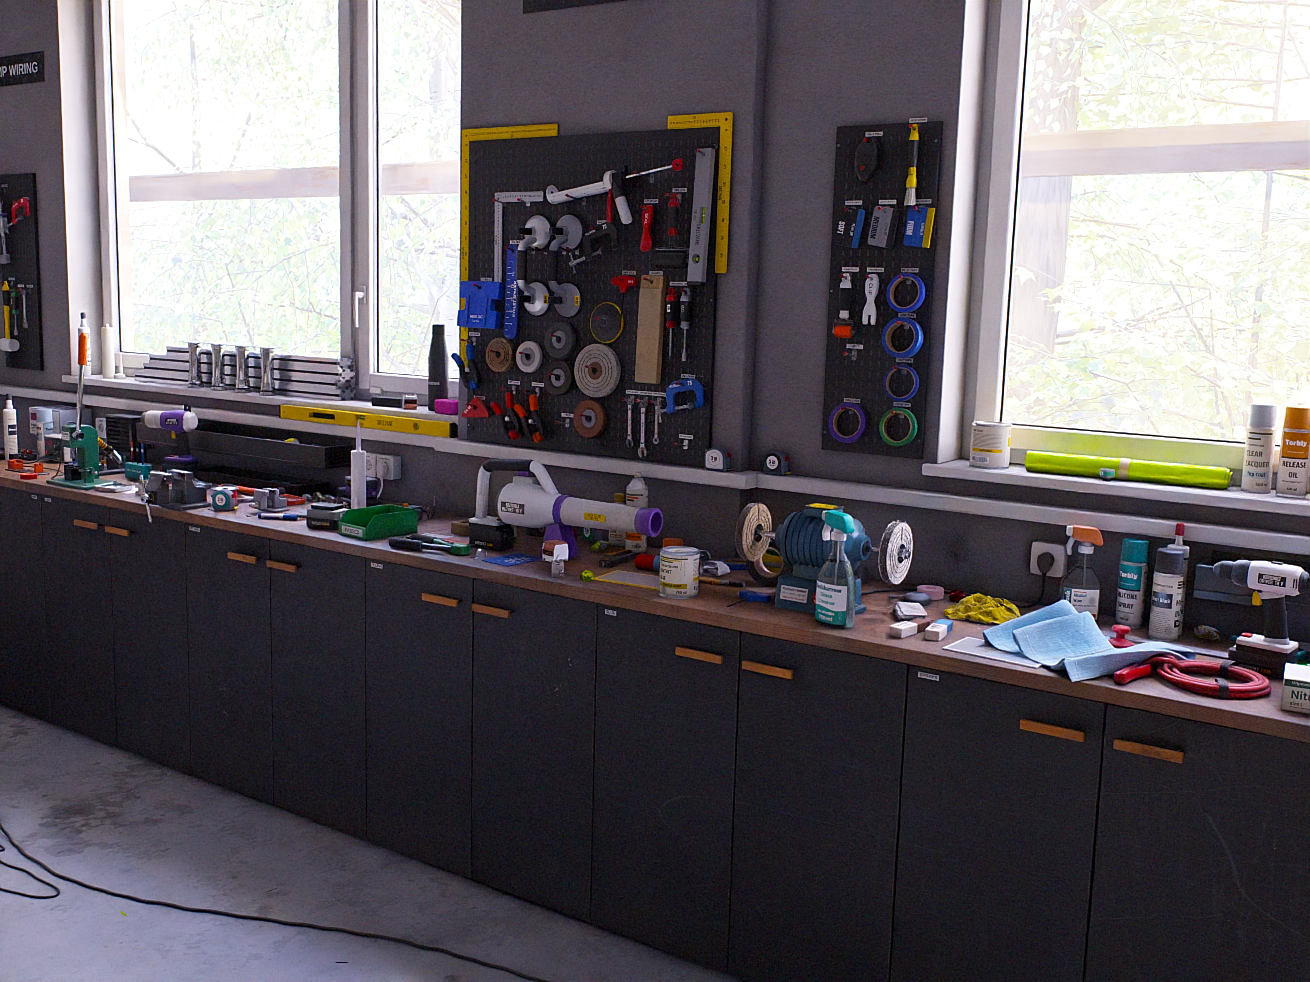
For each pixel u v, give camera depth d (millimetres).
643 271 3861
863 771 3001
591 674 3436
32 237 5795
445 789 3797
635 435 3941
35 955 3298
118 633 4675
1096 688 2655
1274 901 2517
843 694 3010
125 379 5620
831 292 3583
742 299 3696
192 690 4456
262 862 3866
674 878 3349
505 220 4145
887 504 3571
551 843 3581
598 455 4050
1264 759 2500
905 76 3413
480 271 4227
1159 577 2999
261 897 3645
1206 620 3125
